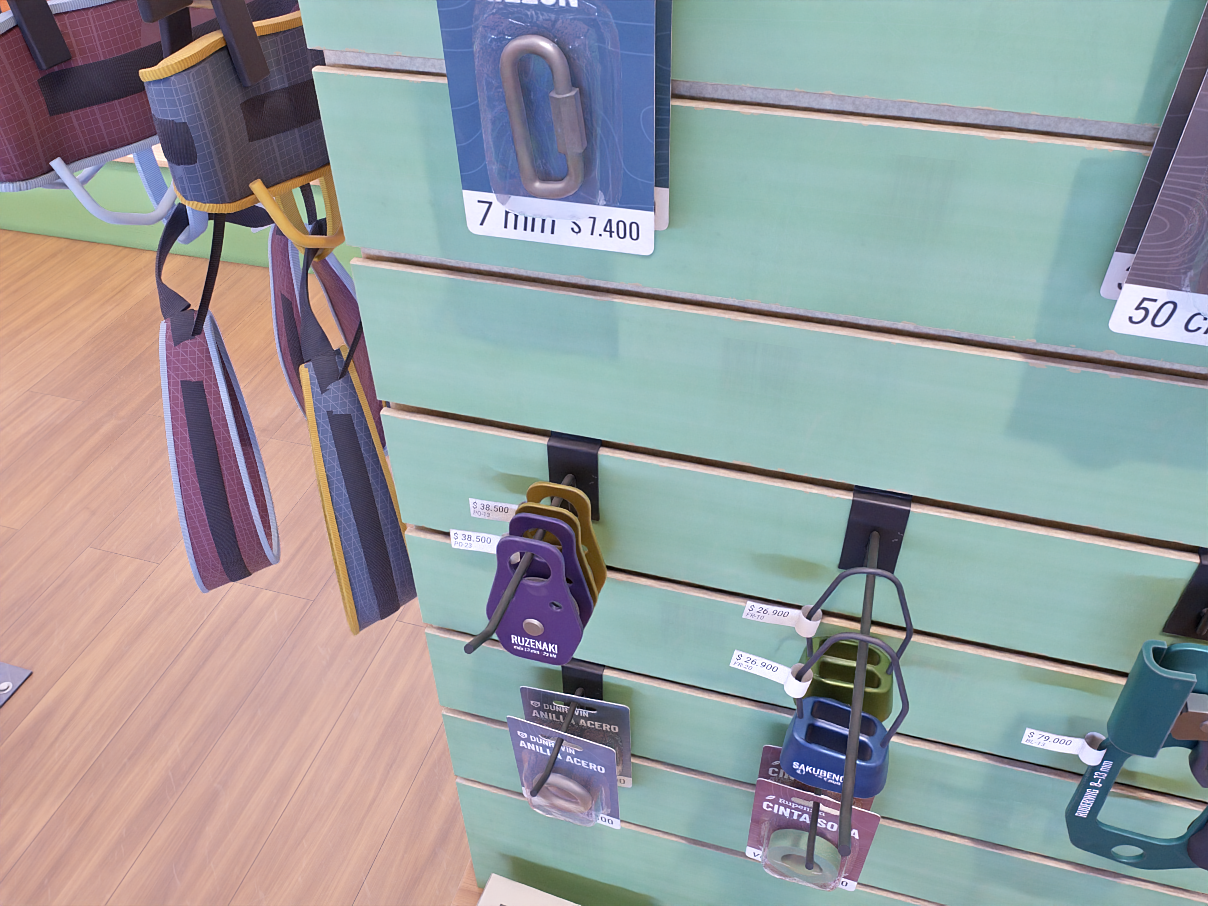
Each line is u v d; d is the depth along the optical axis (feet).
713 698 2.124
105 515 7.224
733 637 1.975
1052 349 1.428
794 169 1.328
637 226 1.318
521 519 1.657
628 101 1.200
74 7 1.768
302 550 6.927
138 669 6.115
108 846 5.193
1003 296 1.355
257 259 10.117
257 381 8.550
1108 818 1.997
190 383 2.321
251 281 9.925
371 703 5.909
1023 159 1.232
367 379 3.149
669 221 1.431
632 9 1.122
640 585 1.956
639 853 2.653
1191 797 1.886
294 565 6.813
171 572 6.767
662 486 1.769
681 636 2.020
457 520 1.992
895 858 2.313
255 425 8.059
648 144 1.232
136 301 9.641
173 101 1.532
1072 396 1.421
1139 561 1.570
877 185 1.308
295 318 2.778
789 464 1.653
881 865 2.349
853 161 1.297
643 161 1.250
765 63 1.250
